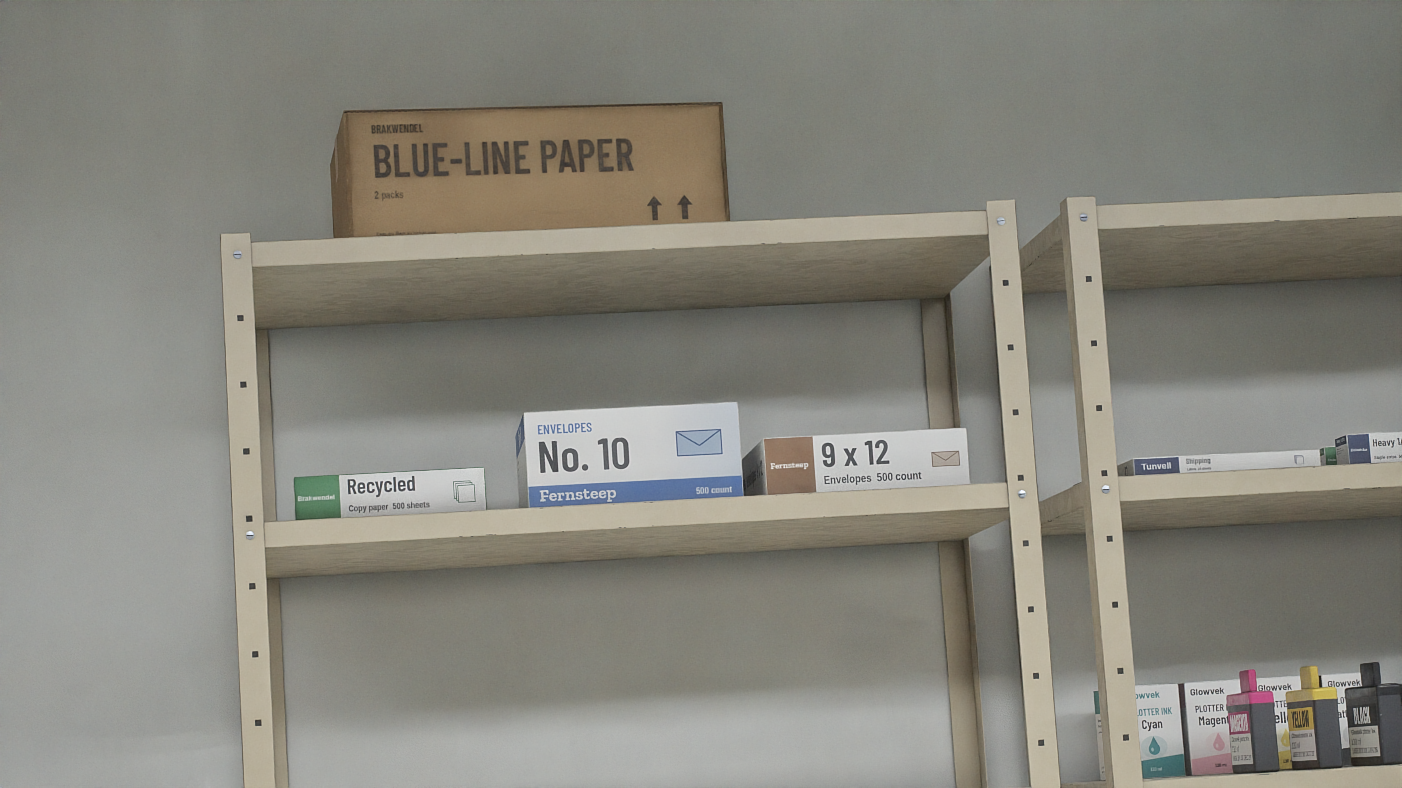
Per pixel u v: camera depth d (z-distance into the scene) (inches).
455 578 152.87
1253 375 158.35
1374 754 141.77
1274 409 158.22
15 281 152.69
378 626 152.17
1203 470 139.71
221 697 150.95
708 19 158.02
